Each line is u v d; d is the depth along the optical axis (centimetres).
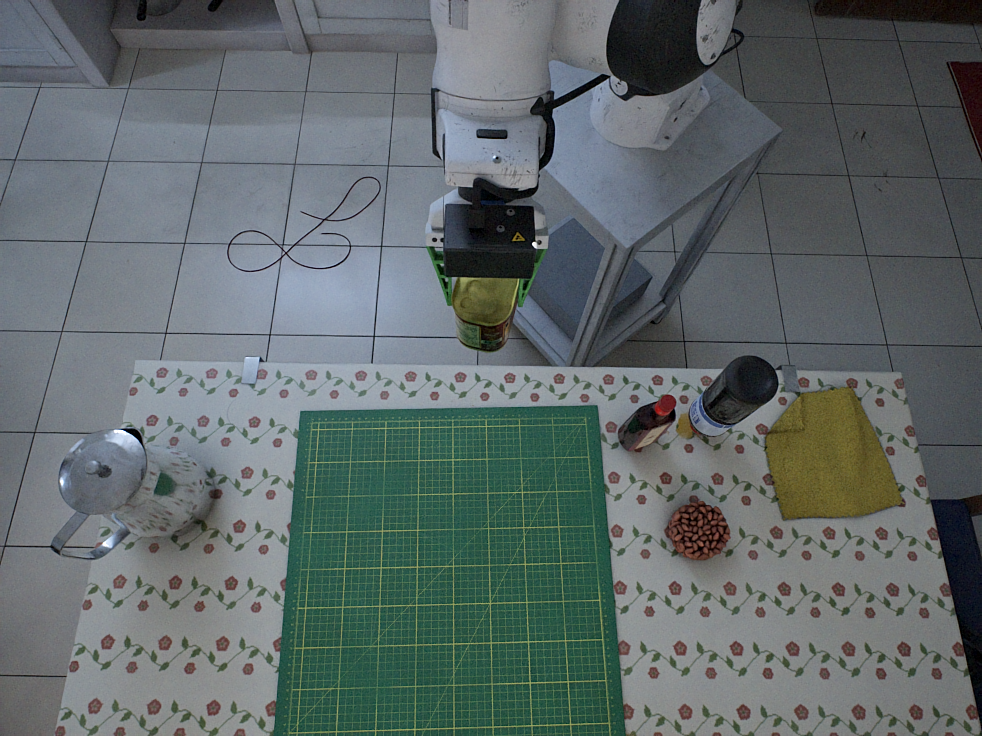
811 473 93.4
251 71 216.4
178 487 80.6
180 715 81.1
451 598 86.4
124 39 215.4
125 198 197.6
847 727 82.0
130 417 94.7
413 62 219.0
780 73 220.5
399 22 207.2
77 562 159.5
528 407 96.1
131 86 213.2
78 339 180.7
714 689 83.3
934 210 201.6
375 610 85.6
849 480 92.6
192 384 96.7
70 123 207.4
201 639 84.2
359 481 91.7
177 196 198.2
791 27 228.3
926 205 202.3
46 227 193.4
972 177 206.5
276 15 214.9
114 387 175.9
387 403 96.2
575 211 109.5
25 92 211.6
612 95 104.3
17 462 168.0
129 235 192.9
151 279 187.8
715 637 85.5
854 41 226.5
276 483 91.7
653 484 92.7
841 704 82.9
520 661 83.8
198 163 202.7
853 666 84.5
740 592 87.6
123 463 72.9
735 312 187.6
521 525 90.0
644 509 91.4
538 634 85.0
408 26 208.6
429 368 98.4
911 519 91.6
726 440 95.2
